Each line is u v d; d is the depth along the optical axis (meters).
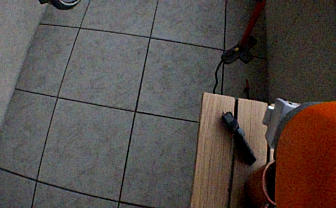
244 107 0.556
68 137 1.265
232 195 0.488
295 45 1.111
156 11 1.567
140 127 1.303
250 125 0.542
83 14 1.539
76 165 1.217
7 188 1.146
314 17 0.941
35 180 1.177
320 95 0.850
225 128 0.538
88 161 1.228
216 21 1.561
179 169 1.237
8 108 1.297
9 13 1.158
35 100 1.325
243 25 1.563
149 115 1.328
